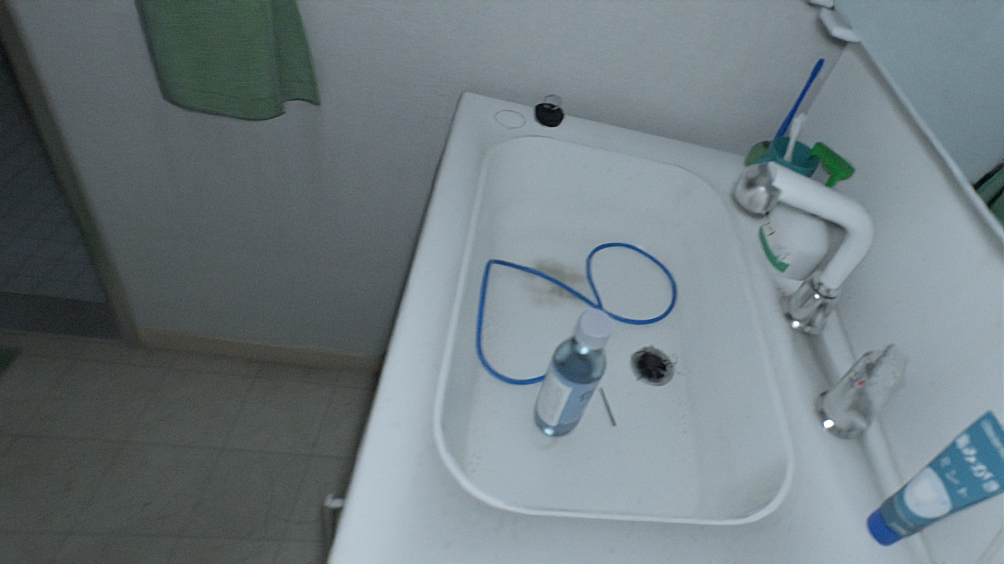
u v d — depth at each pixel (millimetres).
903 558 516
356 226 1030
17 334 1149
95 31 775
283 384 1233
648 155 841
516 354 706
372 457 442
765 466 577
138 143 891
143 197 958
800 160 824
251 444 1134
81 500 998
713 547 472
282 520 1062
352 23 789
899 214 645
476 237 649
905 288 616
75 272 1268
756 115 930
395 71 840
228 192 963
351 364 1284
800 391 616
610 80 872
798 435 575
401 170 956
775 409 595
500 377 669
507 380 671
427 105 880
